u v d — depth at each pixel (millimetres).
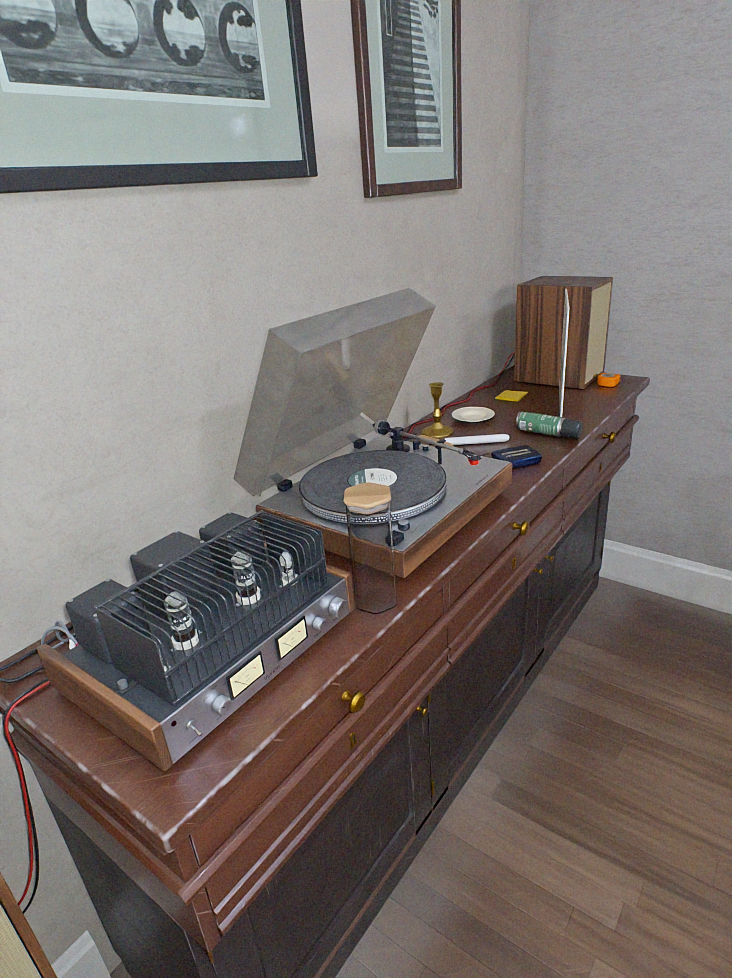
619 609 2325
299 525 939
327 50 1284
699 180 1814
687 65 1726
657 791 1639
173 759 759
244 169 1152
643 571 2398
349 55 1336
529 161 2072
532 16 1902
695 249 1888
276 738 812
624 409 1995
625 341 2116
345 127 1372
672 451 2168
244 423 1317
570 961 1301
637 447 2236
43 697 899
